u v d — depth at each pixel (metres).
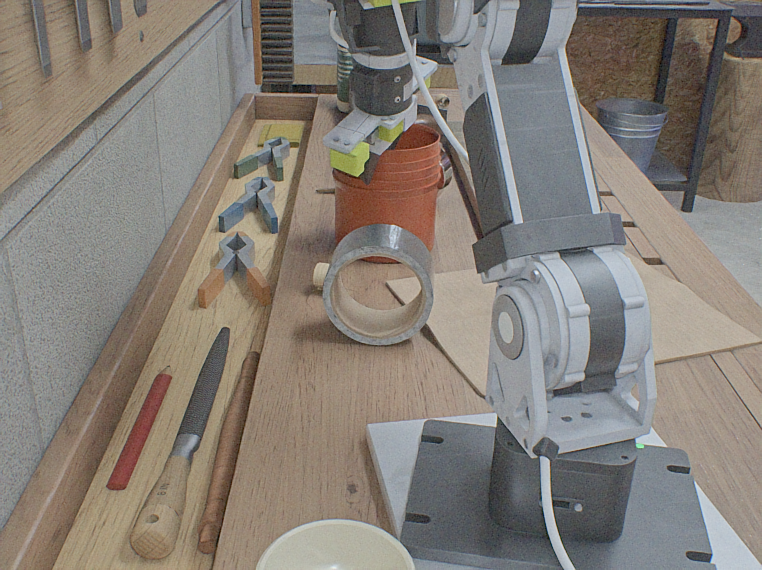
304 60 1.809
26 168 0.521
